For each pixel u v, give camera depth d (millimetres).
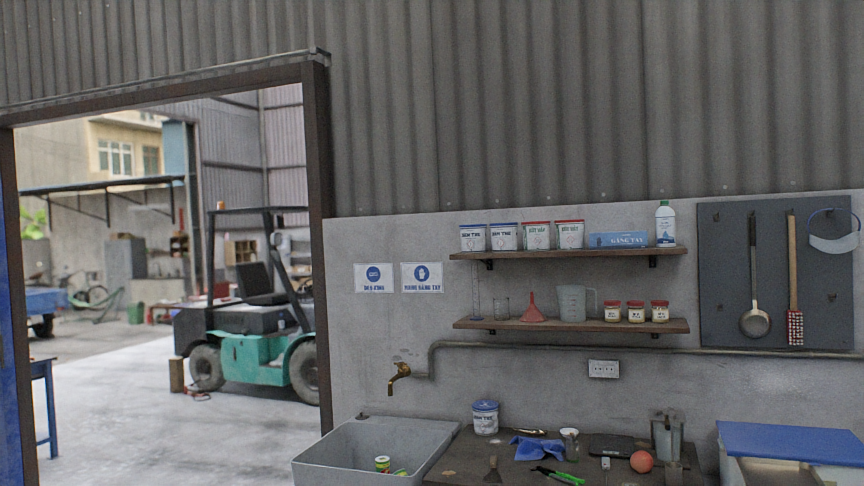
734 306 2203
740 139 2271
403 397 2757
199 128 10832
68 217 14993
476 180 2653
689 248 2269
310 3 2918
